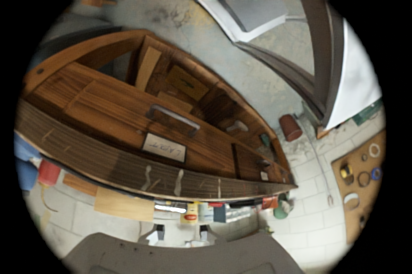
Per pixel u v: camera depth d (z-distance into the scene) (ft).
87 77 0.430
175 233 1.726
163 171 0.400
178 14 1.290
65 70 0.300
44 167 0.329
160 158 0.525
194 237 1.891
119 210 0.728
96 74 0.487
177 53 1.673
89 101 0.373
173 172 0.425
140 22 1.305
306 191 2.414
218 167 0.759
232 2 0.733
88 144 0.251
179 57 1.745
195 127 0.676
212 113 3.036
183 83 2.196
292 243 1.809
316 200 1.952
